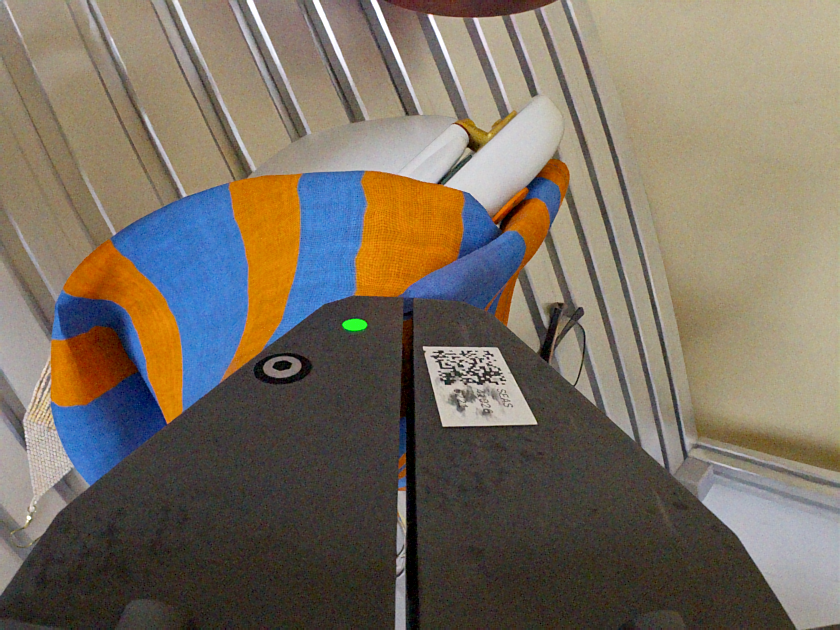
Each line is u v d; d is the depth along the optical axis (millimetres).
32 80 152
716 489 439
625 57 424
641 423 379
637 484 51
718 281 466
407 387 85
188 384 146
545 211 135
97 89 158
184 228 131
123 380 162
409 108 244
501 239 113
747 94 355
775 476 364
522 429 59
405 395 85
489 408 62
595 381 343
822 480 341
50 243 155
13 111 142
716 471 420
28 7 139
